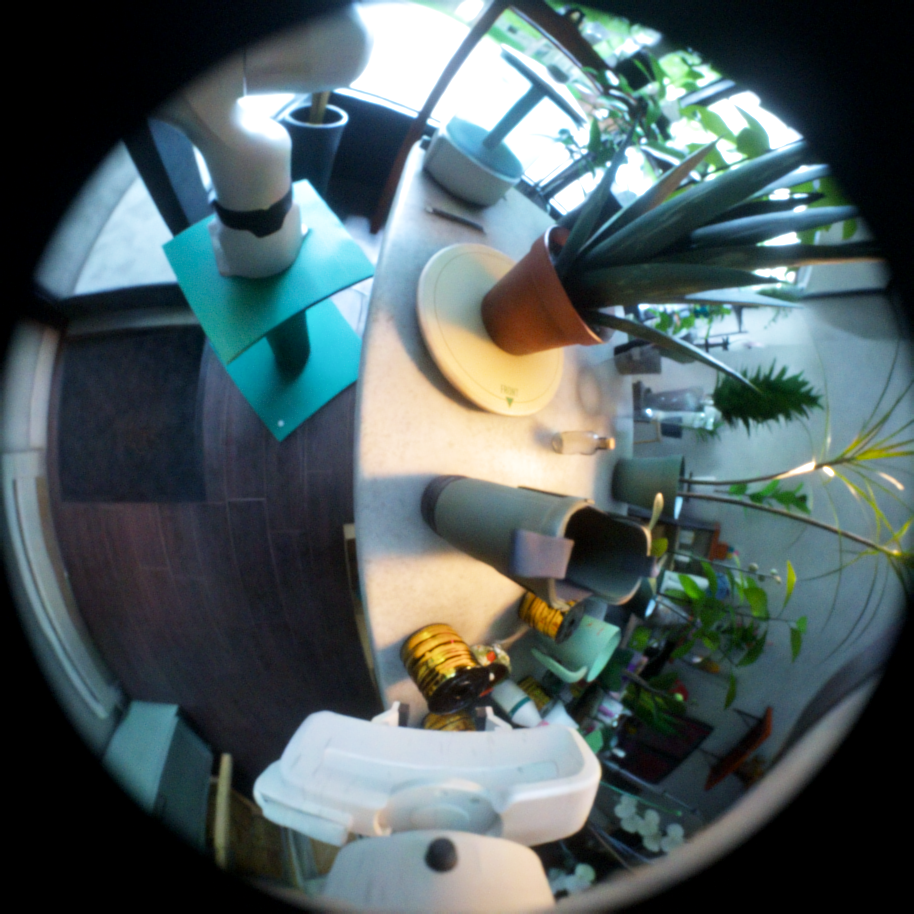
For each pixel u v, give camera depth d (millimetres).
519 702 288
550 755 76
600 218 225
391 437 233
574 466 417
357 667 889
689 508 1412
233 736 435
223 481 600
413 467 248
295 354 612
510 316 212
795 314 557
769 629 630
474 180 202
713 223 69
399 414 235
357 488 221
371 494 225
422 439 251
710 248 75
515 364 282
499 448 311
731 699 143
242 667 574
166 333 392
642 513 1675
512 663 380
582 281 152
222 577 583
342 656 850
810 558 495
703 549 1257
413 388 241
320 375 764
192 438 516
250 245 183
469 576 299
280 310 282
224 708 463
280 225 186
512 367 280
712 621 256
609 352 501
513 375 281
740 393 607
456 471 277
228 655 547
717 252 66
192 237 146
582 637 326
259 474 679
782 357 673
